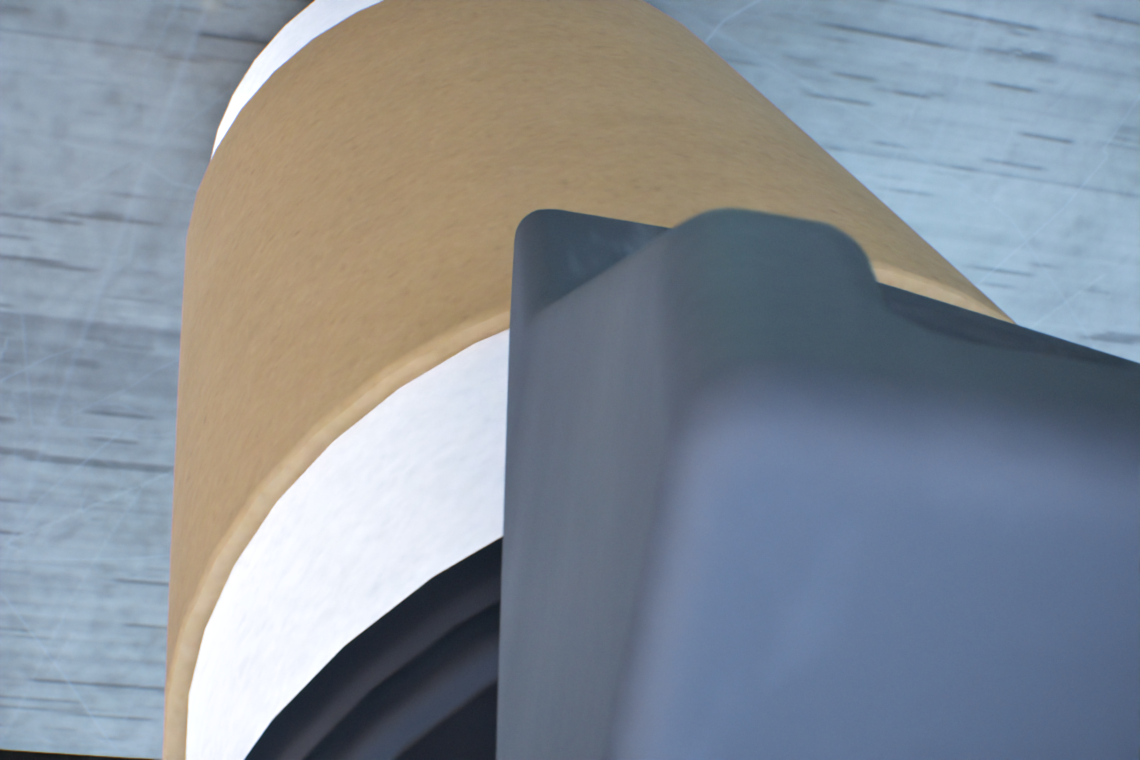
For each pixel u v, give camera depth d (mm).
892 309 101
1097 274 220
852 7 197
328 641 106
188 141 189
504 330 119
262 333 135
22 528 205
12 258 190
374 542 109
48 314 194
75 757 233
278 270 140
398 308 124
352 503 113
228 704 113
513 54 151
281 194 149
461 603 99
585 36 155
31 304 193
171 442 204
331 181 144
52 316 194
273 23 185
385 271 128
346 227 137
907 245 131
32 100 183
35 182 187
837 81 201
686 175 131
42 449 201
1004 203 213
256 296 140
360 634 101
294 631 109
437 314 121
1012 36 203
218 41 185
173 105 187
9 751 231
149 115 186
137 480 205
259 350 134
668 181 129
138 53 183
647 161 132
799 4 196
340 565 110
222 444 131
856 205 135
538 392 70
